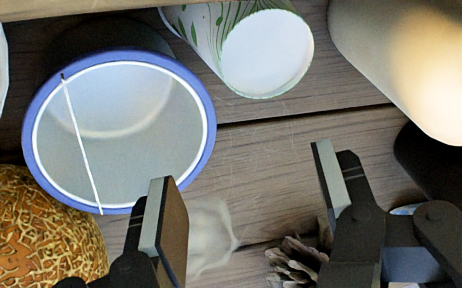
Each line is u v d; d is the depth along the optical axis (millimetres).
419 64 294
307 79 431
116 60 285
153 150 380
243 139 445
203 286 535
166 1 133
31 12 124
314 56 420
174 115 384
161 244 148
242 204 486
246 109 429
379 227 128
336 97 450
